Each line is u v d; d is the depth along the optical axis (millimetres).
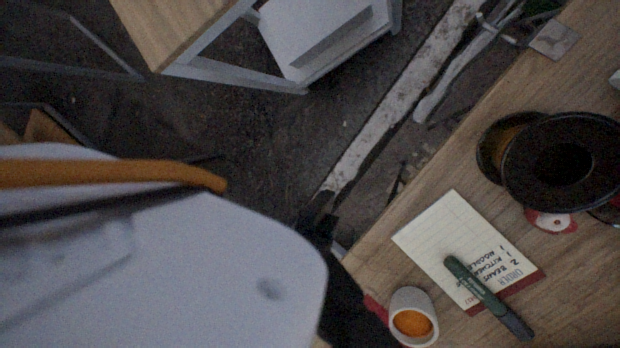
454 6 906
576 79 283
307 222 104
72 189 60
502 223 332
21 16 1478
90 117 1506
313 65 936
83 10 1354
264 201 1294
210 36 413
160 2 388
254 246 58
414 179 352
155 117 1374
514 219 328
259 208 1311
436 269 362
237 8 385
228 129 1264
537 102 296
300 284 52
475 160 326
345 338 71
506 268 336
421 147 1033
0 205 52
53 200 55
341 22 786
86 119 1518
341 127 1106
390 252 384
